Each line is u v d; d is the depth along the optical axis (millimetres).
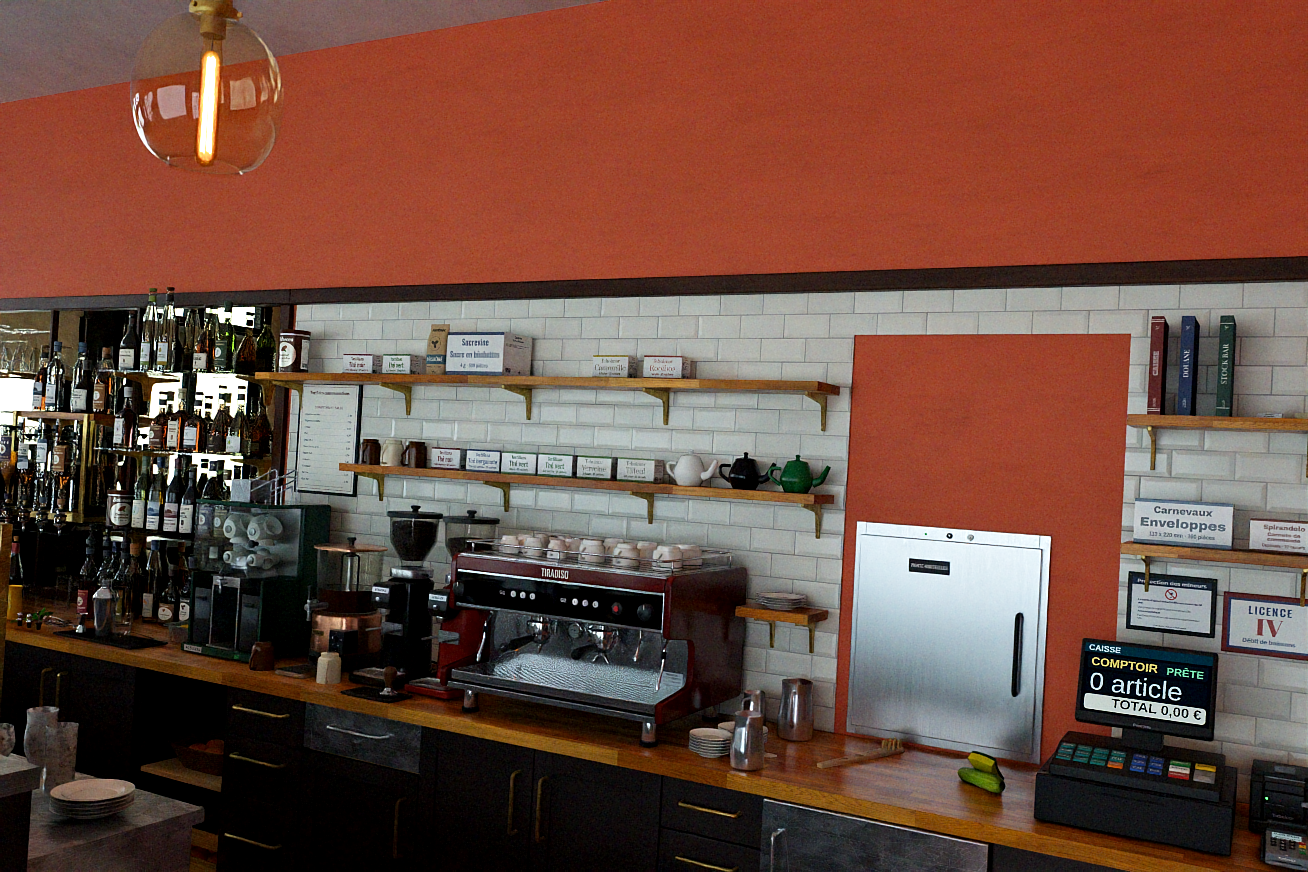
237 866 3801
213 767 4003
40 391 5187
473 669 3485
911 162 3429
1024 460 3236
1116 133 3155
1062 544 3177
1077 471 3167
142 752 4100
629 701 3161
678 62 3827
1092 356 3160
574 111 4020
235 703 3829
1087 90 3196
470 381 3915
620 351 3877
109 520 4829
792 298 3584
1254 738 2924
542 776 3232
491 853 3312
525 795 3257
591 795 3159
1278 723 2900
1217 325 3005
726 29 3746
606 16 3972
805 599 3445
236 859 3805
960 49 3373
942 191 3381
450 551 4189
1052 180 3231
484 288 4115
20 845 2038
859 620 3416
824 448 3513
